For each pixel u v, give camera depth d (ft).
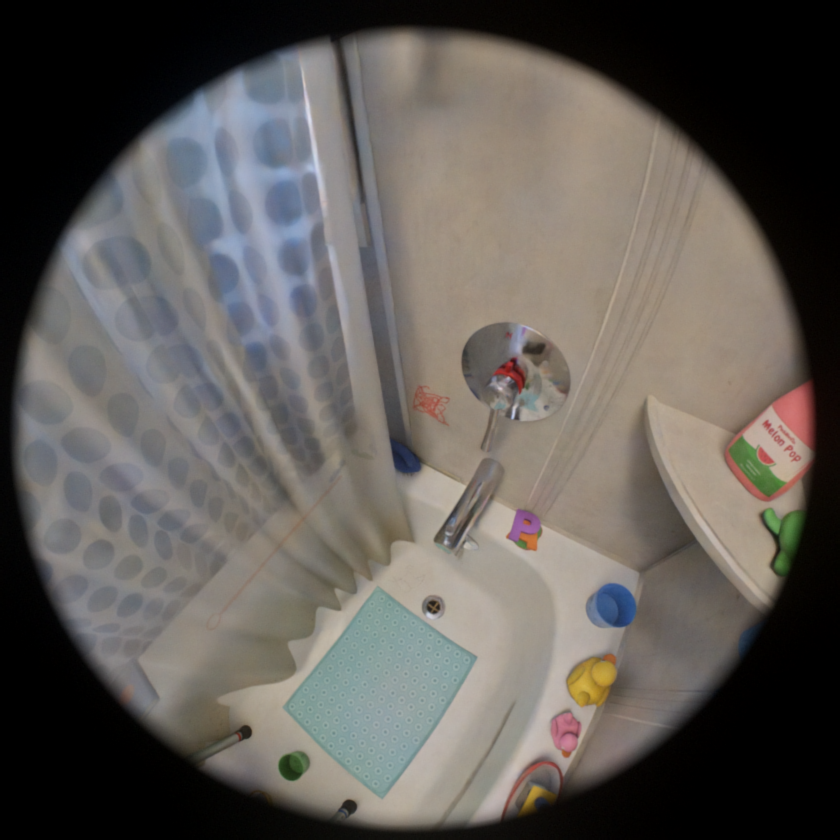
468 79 0.638
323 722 1.943
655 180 0.577
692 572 1.159
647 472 1.227
